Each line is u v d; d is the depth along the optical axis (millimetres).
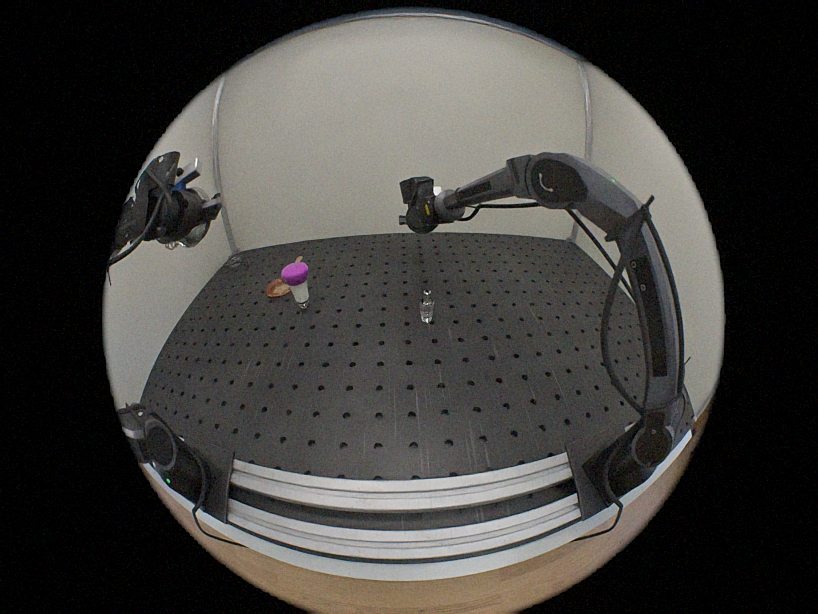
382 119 623
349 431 348
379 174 753
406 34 370
